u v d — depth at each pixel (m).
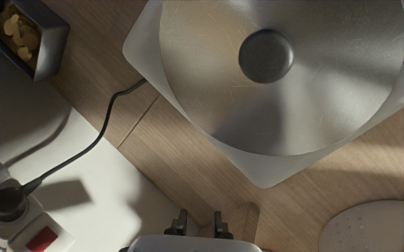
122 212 0.350
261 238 0.386
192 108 0.162
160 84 0.179
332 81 0.120
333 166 0.284
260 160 0.177
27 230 0.225
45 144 0.333
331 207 0.311
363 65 0.112
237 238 0.305
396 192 0.267
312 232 0.342
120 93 0.346
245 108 0.145
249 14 0.119
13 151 0.295
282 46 0.098
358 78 0.116
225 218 0.379
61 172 0.325
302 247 0.363
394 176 0.260
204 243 0.165
